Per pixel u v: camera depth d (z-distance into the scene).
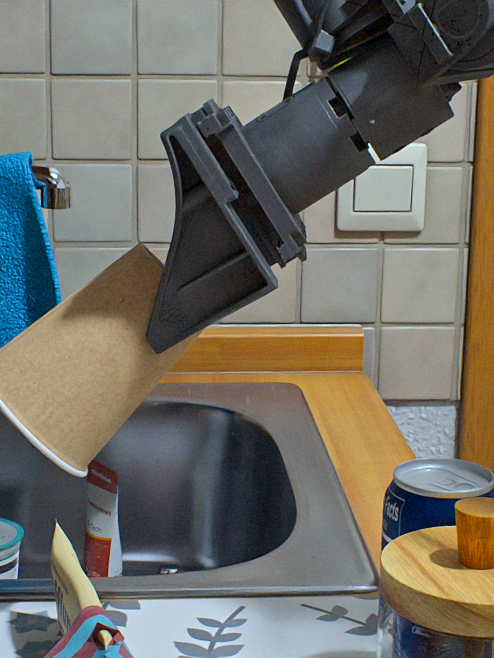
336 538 0.985
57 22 1.304
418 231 1.377
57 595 0.799
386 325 1.399
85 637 0.707
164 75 1.324
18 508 1.292
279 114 0.802
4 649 0.821
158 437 1.286
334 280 1.382
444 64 0.748
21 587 0.900
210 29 1.316
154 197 1.349
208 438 1.275
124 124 1.331
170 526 1.298
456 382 1.419
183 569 1.236
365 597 0.895
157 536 1.301
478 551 0.664
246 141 0.802
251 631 0.848
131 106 1.328
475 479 0.754
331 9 0.794
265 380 1.354
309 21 0.797
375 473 1.116
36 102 1.319
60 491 1.292
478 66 0.745
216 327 1.378
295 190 0.801
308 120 0.793
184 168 0.784
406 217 1.363
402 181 1.351
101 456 1.289
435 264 1.386
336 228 1.370
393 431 1.218
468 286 1.392
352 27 0.801
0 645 0.826
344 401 1.294
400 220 1.364
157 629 0.848
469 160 1.365
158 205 1.351
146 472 1.293
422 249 1.382
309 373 1.379
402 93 0.785
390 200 1.356
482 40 0.739
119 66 1.317
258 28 1.319
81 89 1.320
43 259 1.132
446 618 0.639
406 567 0.668
